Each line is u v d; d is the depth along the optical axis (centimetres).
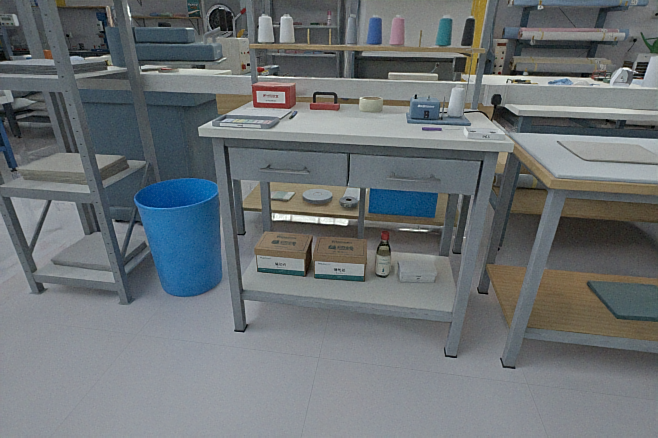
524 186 253.3
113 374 146.4
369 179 127.8
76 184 167.9
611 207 229.8
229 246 149.3
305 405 135.3
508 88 156.9
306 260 170.6
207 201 172.7
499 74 508.1
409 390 141.4
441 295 160.4
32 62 159.4
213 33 204.1
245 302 186.0
